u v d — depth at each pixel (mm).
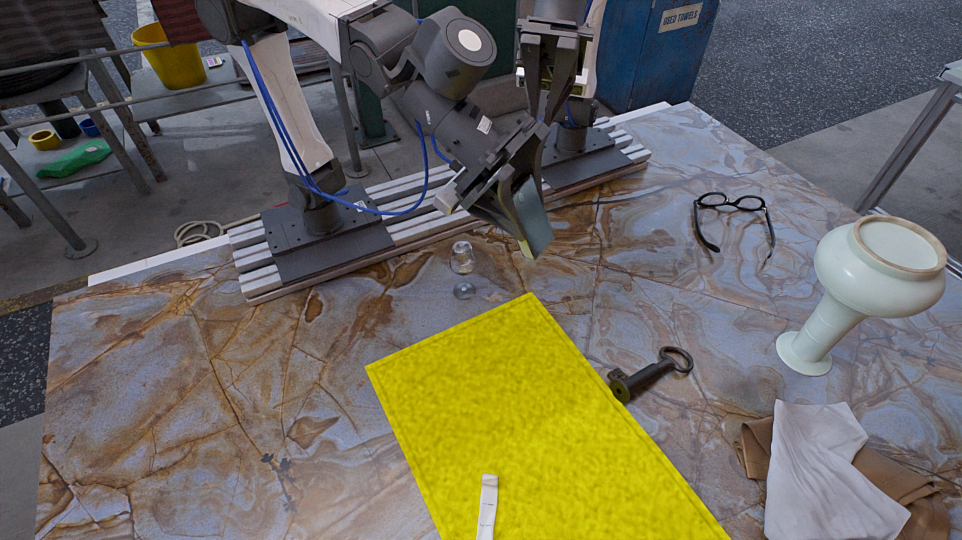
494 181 502
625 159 1057
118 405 724
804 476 636
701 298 865
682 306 853
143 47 1679
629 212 1014
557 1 533
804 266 917
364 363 774
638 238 963
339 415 716
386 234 900
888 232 630
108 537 608
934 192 2328
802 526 592
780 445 657
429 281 887
